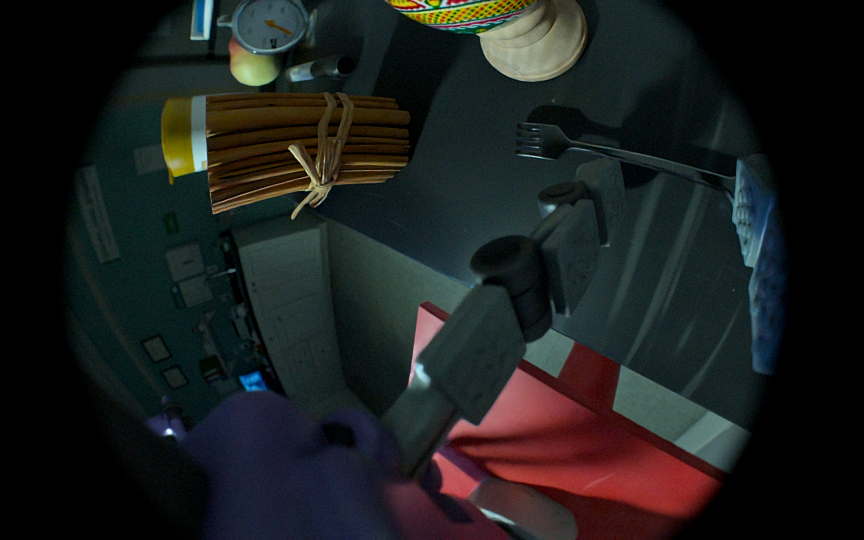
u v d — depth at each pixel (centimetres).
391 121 11.3
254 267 174.2
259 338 194.4
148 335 148.1
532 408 16.4
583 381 33.1
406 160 12.8
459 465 26.3
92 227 87.9
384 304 189.4
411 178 13.3
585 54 5.5
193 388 198.5
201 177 154.1
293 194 26.7
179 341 177.6
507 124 8.8
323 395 288.0
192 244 160.6
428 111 11.1
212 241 183.6
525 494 17.8
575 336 9.3
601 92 5.8
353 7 11.7
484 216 11.0
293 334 225.9
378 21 10.9
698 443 46.5
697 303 5.3
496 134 9.3
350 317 240.4
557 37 5.0
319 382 275.5
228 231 188.1
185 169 22.9
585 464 13.7
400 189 14.2
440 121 10.9
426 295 153.7
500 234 10.7
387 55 11.5
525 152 8.0
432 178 12.4
